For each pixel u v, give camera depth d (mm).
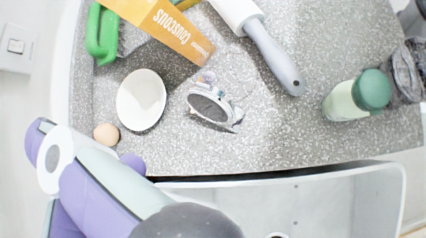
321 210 585
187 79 360
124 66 408
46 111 332
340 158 277
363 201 465
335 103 195
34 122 54
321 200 588
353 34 273
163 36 235
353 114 184
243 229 663
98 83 431
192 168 350
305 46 300
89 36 339
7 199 219
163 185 412
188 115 356
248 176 429
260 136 318
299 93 272
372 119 262
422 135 225
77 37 391
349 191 559
